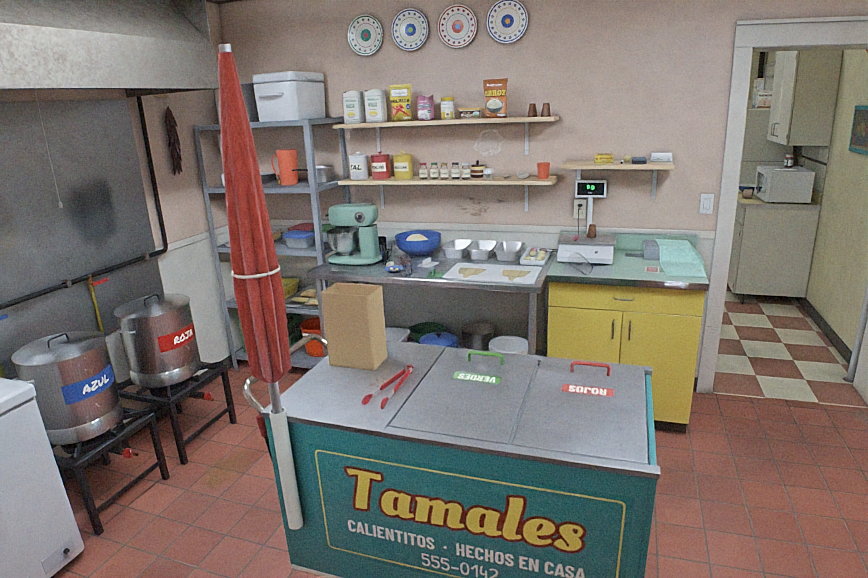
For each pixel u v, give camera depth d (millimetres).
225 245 3801
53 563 2152
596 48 3027
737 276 4804
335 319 1924
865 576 2015
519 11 3078
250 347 1532
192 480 2812
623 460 1393
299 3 3491
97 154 2887
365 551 1757
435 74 3360
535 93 3209
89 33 2096
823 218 4339
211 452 3049
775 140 4686
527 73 3188
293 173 3546
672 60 2924
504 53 3193
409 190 3655
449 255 3405
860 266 3591
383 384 1791
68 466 2332
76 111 2747
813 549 2169
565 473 1425
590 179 3262
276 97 3261
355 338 1923
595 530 1450
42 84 1935
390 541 1706
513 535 1543
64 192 2721
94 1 2253
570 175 3292
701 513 2421
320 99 3506
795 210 4489
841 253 3931
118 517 2550
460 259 3376
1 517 1947
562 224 3400
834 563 2091
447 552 1644
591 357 2991
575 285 2895
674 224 3187
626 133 3117
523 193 3418
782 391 3389
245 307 1492
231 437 3188
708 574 2096
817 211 4436
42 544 2107
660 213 3193
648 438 1509
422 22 3267
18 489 2008
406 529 1667
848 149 3836
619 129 3123
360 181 3475
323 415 1667
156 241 3336
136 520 2529
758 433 2977
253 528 2464
